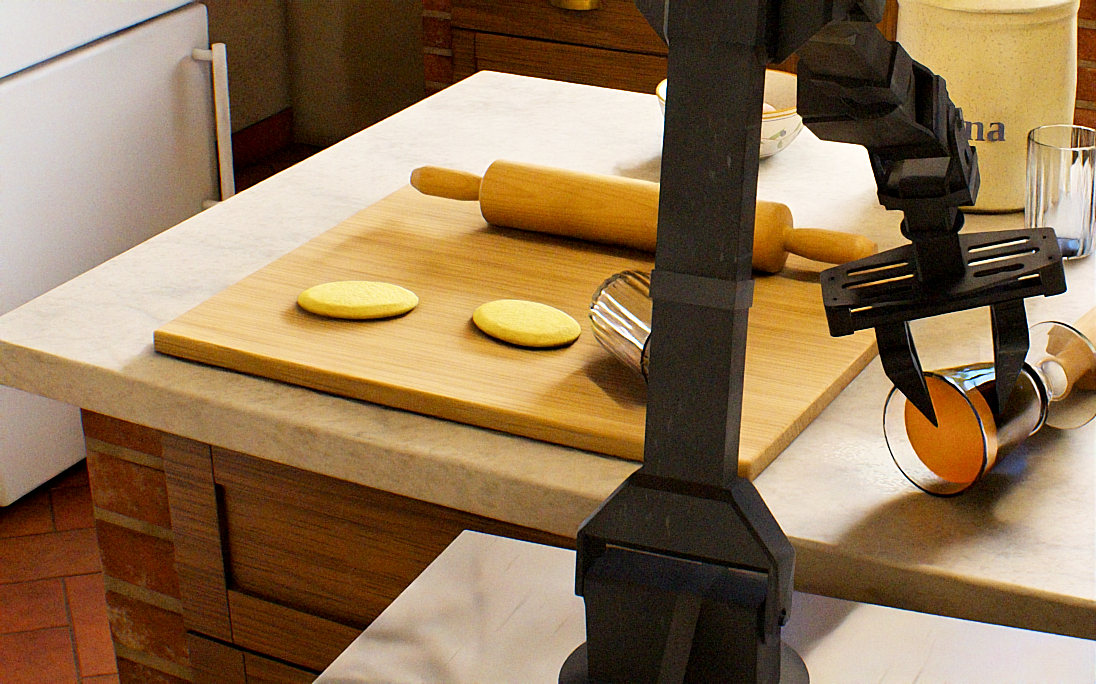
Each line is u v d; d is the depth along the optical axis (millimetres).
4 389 3157
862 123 1269
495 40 3923
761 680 1054
